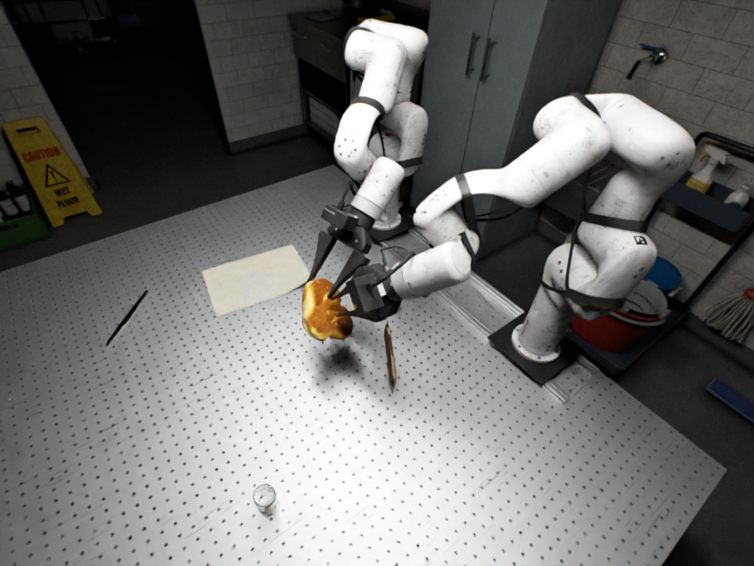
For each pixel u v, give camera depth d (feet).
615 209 2.439
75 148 8.511
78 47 16.095
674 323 6.235
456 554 2.487
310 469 2.787
